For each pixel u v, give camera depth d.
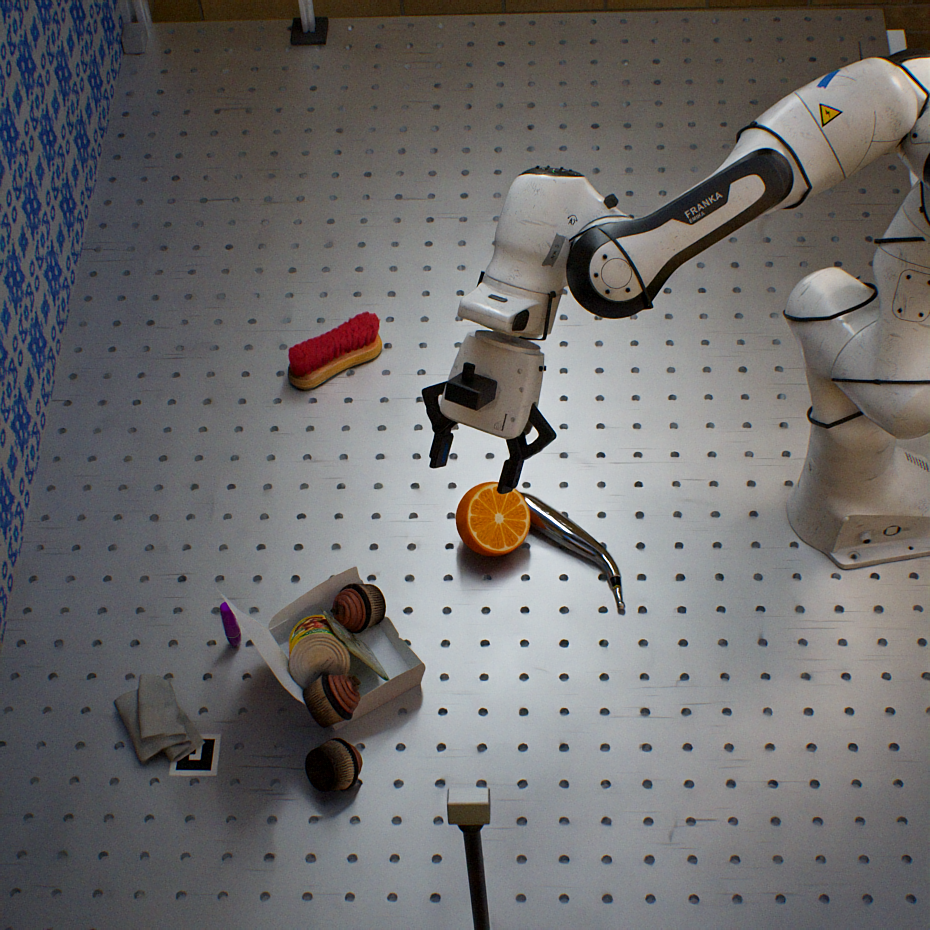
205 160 3.065
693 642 2.484
